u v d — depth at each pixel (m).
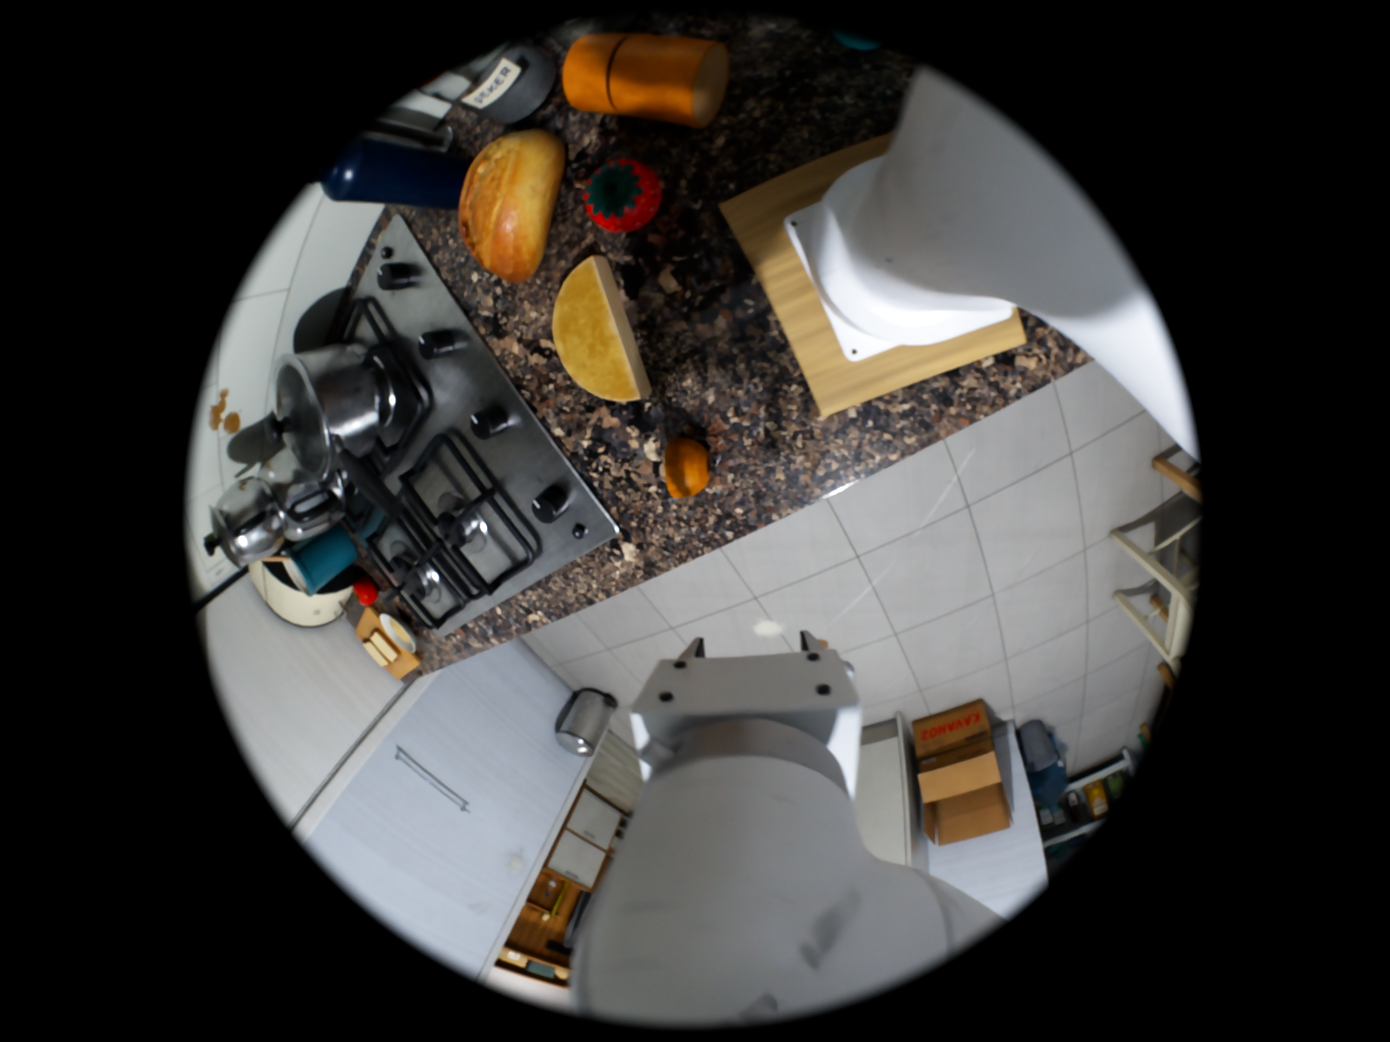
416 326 0.383
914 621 1.466
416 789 1.313
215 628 0.549
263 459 0.501
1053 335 0.237
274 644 0.697
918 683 1.622
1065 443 0.976
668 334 0.336
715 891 0.056
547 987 1.875
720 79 0.192
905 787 1.372
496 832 1.497
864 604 1.488
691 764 0.106
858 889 0.061
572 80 0.179
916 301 0.151
